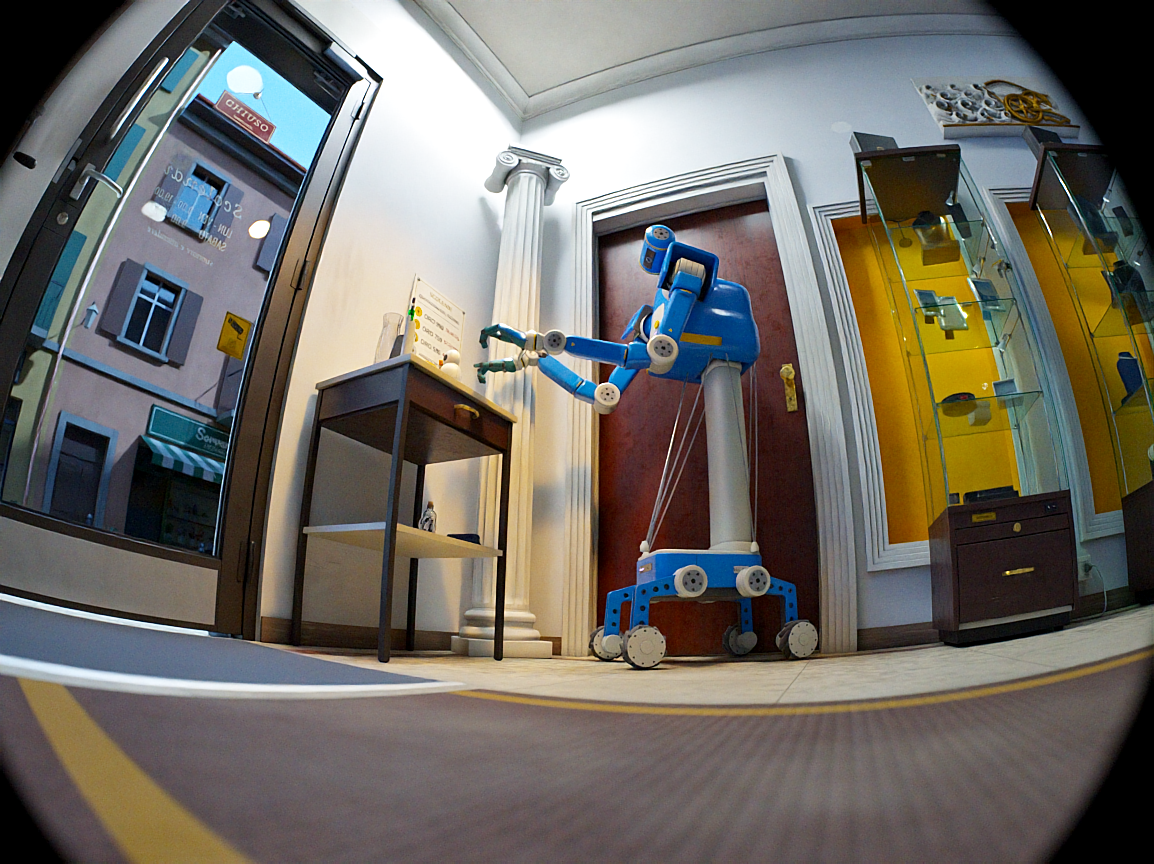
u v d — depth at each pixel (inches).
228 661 31.09
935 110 72.17
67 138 32.88
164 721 12.86
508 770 14.43
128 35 35.76
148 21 37.63
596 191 106.81
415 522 78.85
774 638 75.26
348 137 73.74
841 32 86.51
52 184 33.14
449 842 8.59
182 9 42.29
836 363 76.19
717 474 71.79
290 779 10.81
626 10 93.79
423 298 86.57
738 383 73.88
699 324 71.78
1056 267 61.40
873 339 76.83
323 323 68.49
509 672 50.51
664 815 10.45
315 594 63.25
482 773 13.91
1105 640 23.57
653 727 21.73
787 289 86.52
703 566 64.37
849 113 83.47
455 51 100.29
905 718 17.43
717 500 71.17
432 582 82.89
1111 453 52.38
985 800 7.30
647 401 94.84
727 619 79.38
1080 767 6.65
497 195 111.34
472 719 22.79
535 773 14.24
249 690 22.94
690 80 103.87
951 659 36.67
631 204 101.73
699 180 94.85
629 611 86.96
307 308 66.07
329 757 13.53
